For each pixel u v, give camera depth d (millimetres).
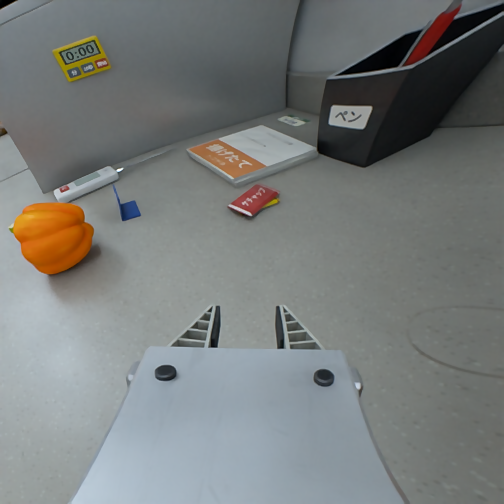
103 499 68
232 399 82
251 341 277
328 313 254
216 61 432
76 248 397
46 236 386
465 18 281
